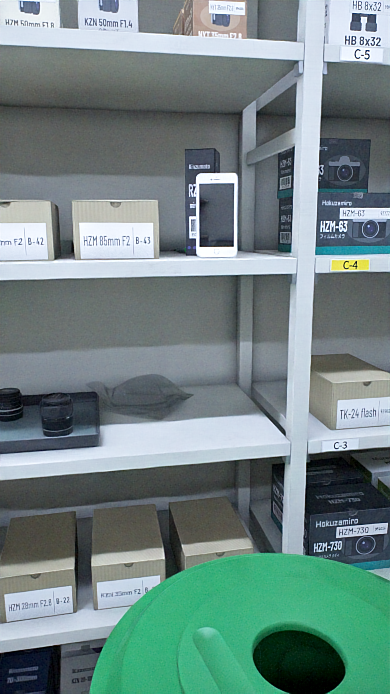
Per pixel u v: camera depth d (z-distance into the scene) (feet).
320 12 3.036
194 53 2.959
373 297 5.077
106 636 3.634
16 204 3.107
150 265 3.160
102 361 4.725
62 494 4.919
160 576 3.795
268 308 4.906
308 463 4.871
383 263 3.431
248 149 4.442
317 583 2.896
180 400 4.483
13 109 4.174
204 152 3.573
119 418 4.062
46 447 3.453
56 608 3.703
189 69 3.228
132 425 3.914
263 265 3.287
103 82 3.495
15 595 3.619
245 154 4.446
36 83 3.507
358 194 3.645
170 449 3.478
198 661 2.379
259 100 4.303
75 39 2.836
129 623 2.775
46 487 4.876
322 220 3.623
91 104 4.097
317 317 5.014
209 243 3.395
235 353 4.940
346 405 3.765
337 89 3.713
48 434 3.644
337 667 3.283
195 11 3.208
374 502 4.166
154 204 3.248
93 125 4.305
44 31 2.802
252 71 3.278
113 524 4.210
